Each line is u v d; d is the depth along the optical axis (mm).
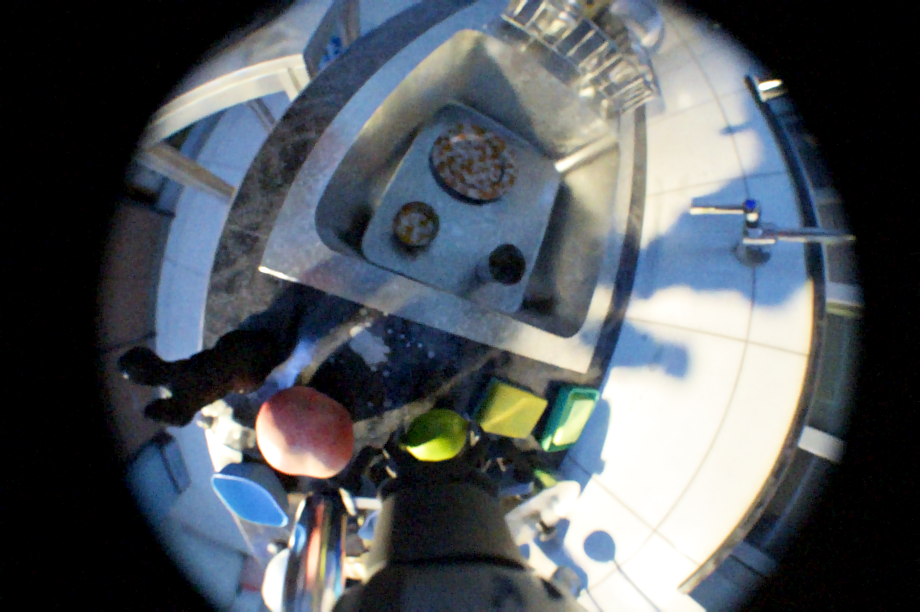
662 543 129
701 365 193
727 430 132
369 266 176
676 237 260
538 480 238
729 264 170
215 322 117
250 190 111
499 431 238
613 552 176
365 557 157
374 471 140
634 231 320
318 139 127
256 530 139
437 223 326
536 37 149
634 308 324
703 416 169
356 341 185
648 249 314
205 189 167
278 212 131
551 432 282
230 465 114
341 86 115
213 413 120
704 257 210
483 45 165
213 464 570
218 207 480
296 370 164
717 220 186
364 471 118
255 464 137
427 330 211
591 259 308
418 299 199
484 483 115
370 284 179
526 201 414
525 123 328
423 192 335
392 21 93
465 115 323
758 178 102
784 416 69
